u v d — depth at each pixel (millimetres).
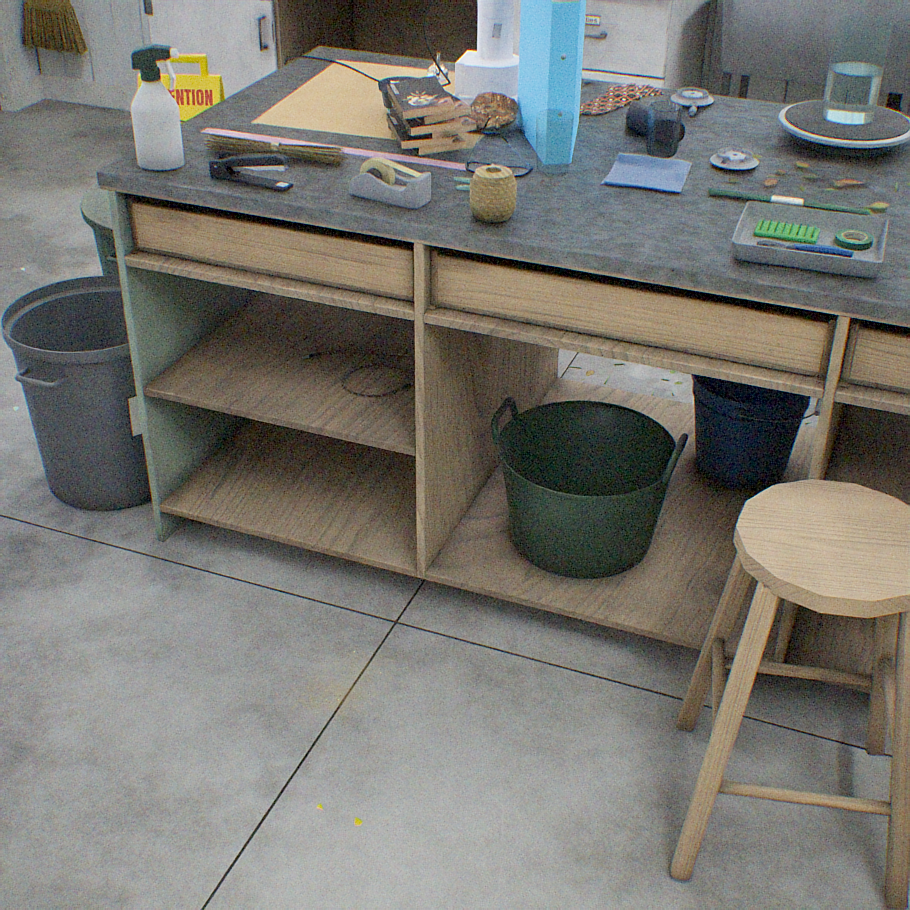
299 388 2808
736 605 2283
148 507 3151
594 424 2929
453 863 2261
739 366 2278
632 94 2957
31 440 3401
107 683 2633
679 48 4200
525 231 2326
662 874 2245
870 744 2458
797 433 3020
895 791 2077
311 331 3032
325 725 2540
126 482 3102
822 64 3967
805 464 3140
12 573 2930
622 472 2945
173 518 3049
